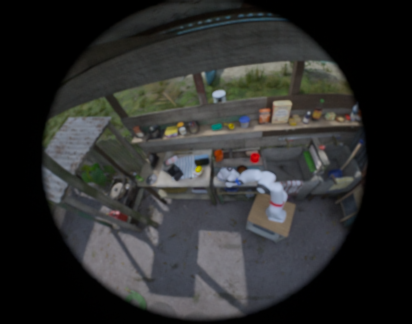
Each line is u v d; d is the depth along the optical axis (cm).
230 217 223.8
